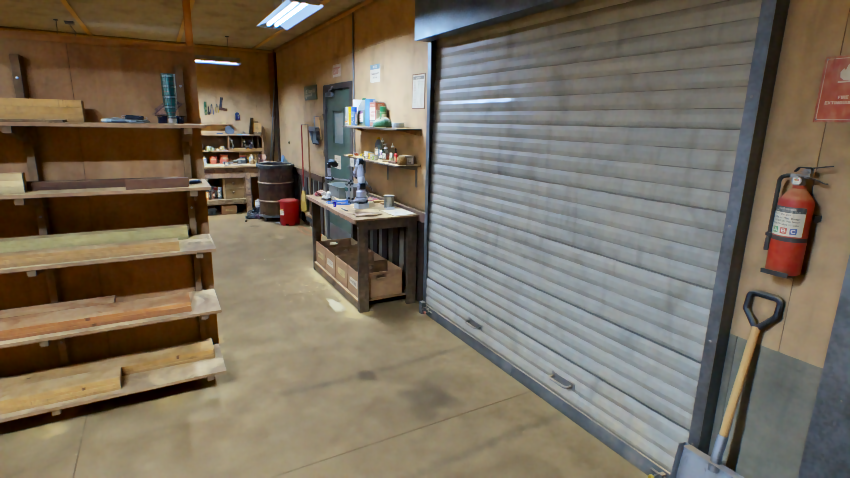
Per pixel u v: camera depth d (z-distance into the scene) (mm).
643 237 2282
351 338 3742
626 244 2371
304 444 2512
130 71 2777
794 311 1800
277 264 5598
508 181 3123
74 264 2426
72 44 2623
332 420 2717
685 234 2093
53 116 2477
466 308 3657
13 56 2449
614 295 2451
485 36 3254
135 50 2768
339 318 4114
